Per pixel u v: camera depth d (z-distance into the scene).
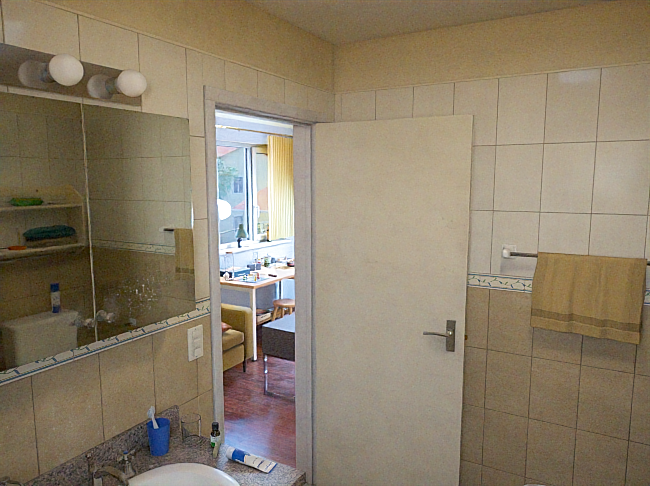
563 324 2.105
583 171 2.095
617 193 2.041
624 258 1.978
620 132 2.012
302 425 2.789
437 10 2.088
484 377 2.408
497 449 2.416
